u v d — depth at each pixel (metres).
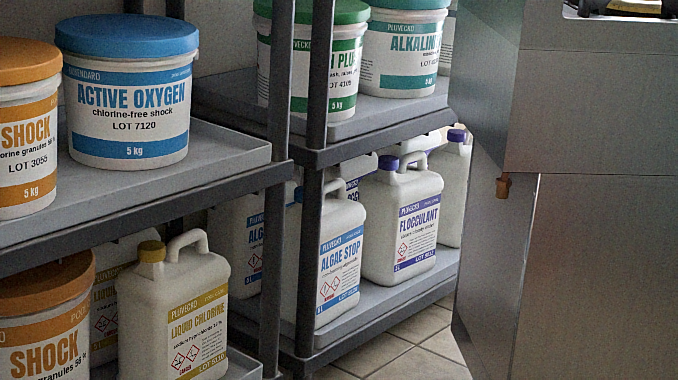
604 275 1.618
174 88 1.549
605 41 1.471
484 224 1.843
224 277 1.720
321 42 1.673
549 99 1.494
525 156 1.524
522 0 1.446
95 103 1.516
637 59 1.488
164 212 1.471
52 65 1.324
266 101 1.894
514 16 1.483
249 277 2.083
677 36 1.482
